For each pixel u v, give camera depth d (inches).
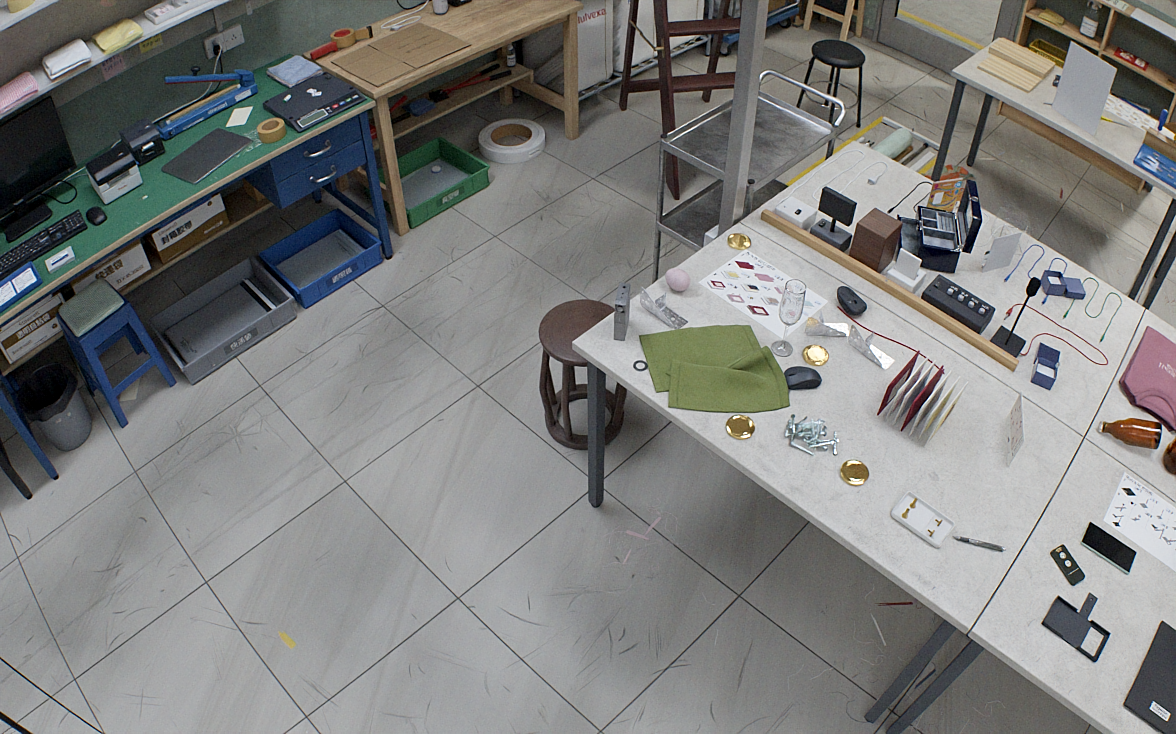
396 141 160.08
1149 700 54.94
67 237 97.12
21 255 94.33
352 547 102.03
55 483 106.74
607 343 84.69
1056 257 94.95
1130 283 136.90
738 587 98.31
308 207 150.44
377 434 114.43
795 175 156.33
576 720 86.94
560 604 97.10
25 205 100.89
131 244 115.70
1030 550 66.94
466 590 98.27
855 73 186.96
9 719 40.23
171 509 104.85
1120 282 137.01
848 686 88.65
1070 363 82.49
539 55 164.30
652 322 86.70
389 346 125.85
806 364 82.65
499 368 122.77
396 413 116.99
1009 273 92.58
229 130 113.82
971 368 82.12
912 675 74.04
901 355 83.43
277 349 125.54
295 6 126.21
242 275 135.00
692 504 106.71
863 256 90.88
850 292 87.69
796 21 203.90
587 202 149.89
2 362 107.64
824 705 87.21
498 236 143.48
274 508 105.66
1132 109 125.43
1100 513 69.07
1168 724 53.03
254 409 117.30
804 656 91.65
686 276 88.38
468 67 163.11
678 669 91.15
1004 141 169.02
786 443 76.00
